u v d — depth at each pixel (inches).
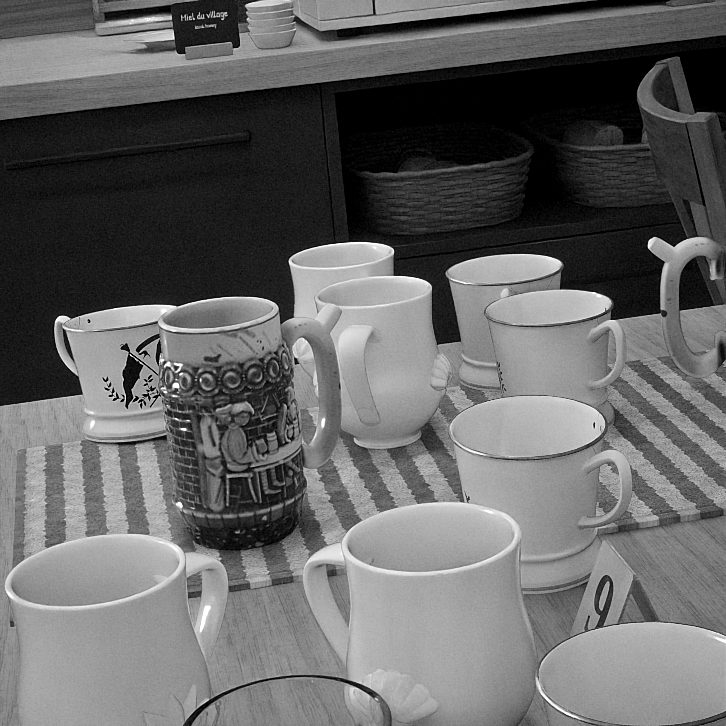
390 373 46.27
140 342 49.49
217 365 40.06
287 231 94.94
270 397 40.60
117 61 95.18
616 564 34.52
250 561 41.09
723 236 66.32
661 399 49.60
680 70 80.18
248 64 91.13
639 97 73.15
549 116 112.04
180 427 40.82
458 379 53.03
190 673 30.81
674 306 47.39
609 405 48.04
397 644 30.03
